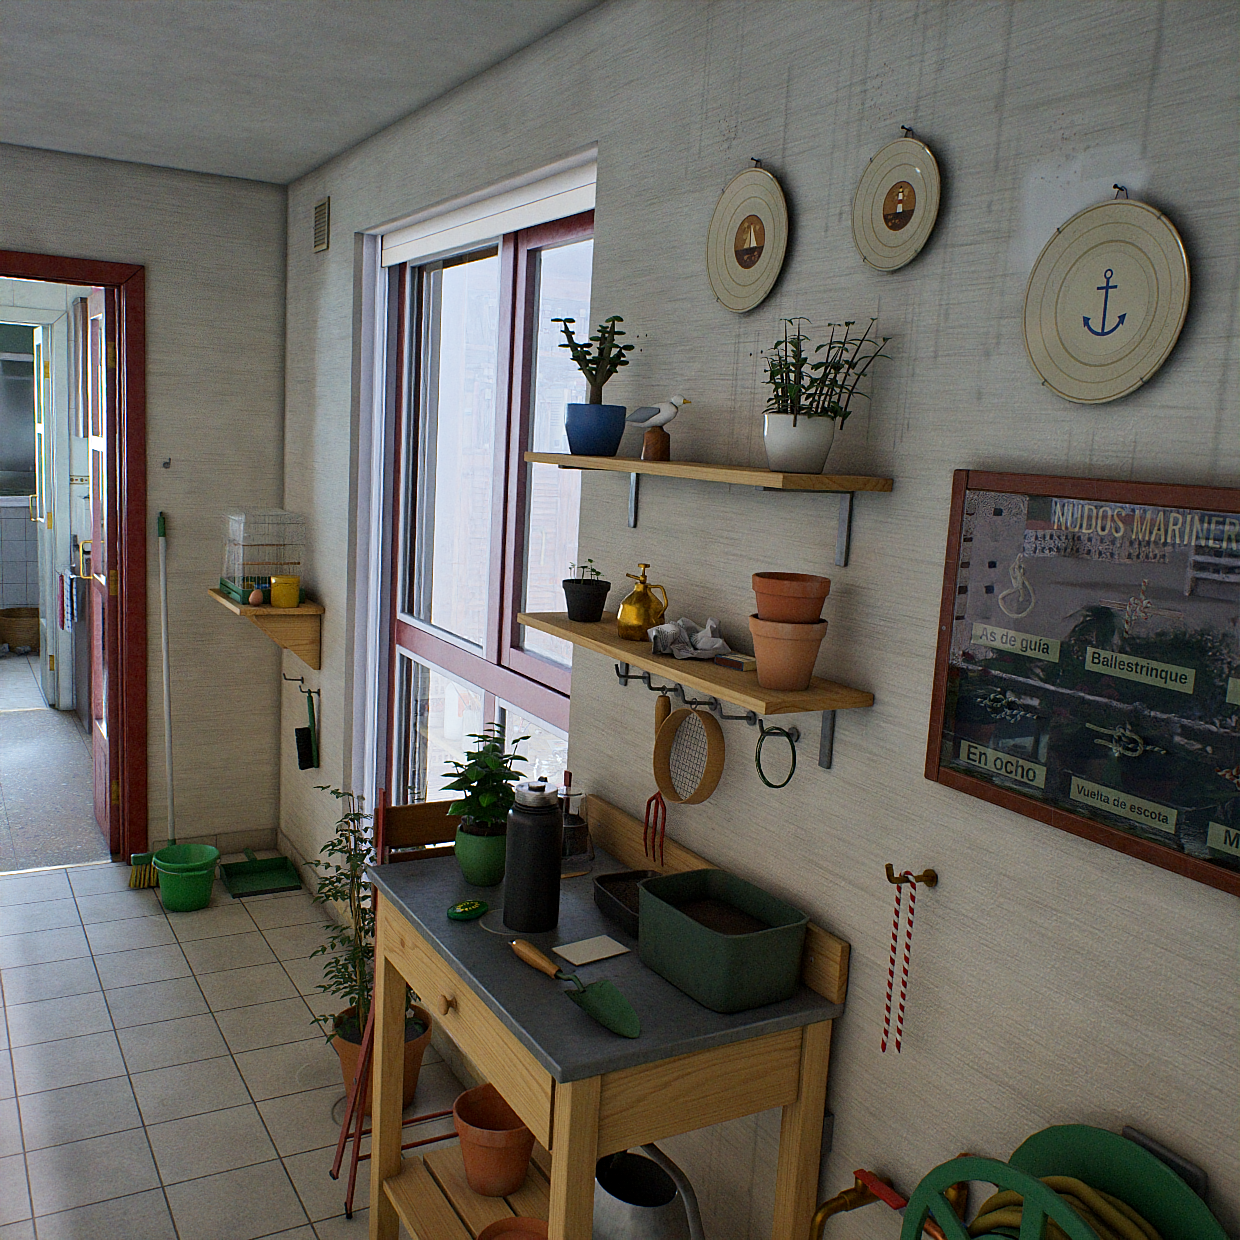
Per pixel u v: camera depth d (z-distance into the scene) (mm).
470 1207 2200
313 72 2879
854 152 1703
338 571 3896
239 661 4484
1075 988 1412
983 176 1499
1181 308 1250
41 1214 2480
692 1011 1713
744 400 1947
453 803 2085
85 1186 2577
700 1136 2123
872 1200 1668
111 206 4033
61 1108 2858
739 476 1641
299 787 4387
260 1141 2772
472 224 3076
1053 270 1394
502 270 3081
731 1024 1681
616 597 2327
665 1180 1978
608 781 2376
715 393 2018
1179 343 1272
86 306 6037
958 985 1574
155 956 3681
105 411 4244
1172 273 1261
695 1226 1803
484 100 2798
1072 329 1380
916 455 1614
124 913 3983
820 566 1793
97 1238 2418
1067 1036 1424
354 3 2388
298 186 4174
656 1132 1650
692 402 2079
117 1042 3170
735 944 1689
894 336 1644
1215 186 1232
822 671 1796
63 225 3973
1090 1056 1396
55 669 6595
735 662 1821
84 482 6467
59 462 6381
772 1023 1703
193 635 4388
